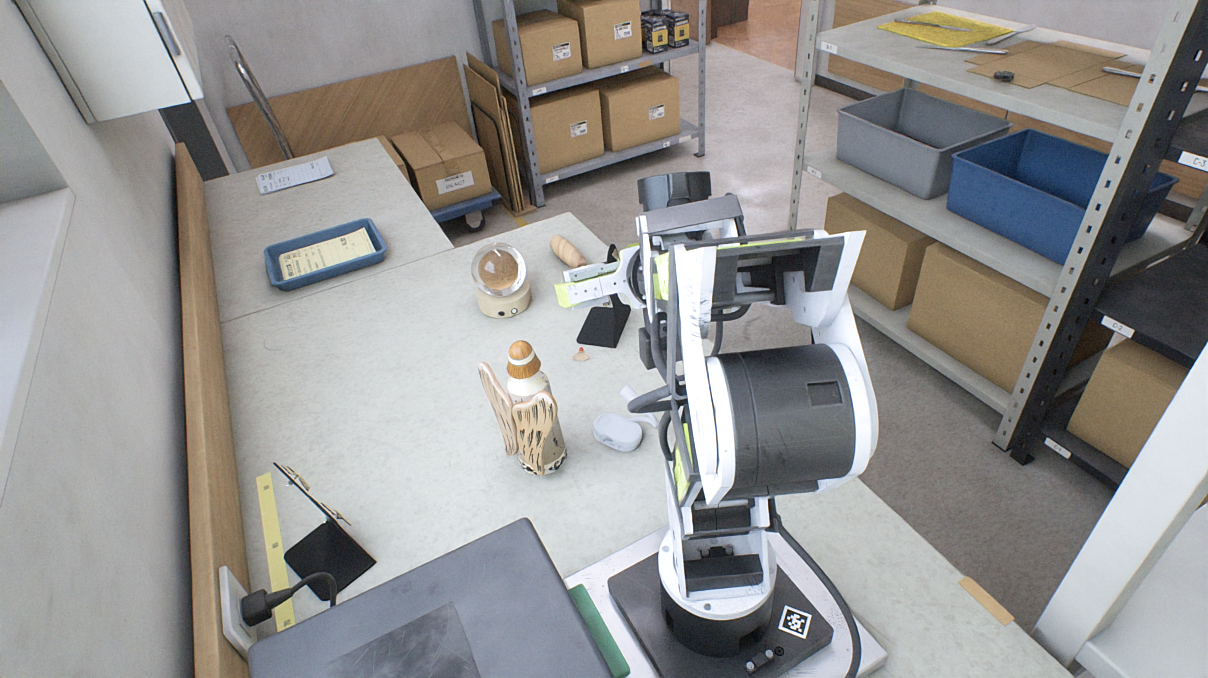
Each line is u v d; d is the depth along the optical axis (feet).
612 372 2.920
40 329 1.737
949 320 6.107
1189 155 3.922
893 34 6.010
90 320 2.084
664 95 10.228
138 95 2.925
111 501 1.749
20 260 1.979
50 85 2.625
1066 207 4.925
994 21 6.033
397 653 1.531
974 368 6.056
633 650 1.916
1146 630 1.866
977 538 5.262
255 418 2.892
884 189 6.287
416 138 9.559
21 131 2.241
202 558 2.000
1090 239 4.578
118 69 2.848
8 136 2.232
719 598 1.718
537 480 2.495
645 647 1.886
